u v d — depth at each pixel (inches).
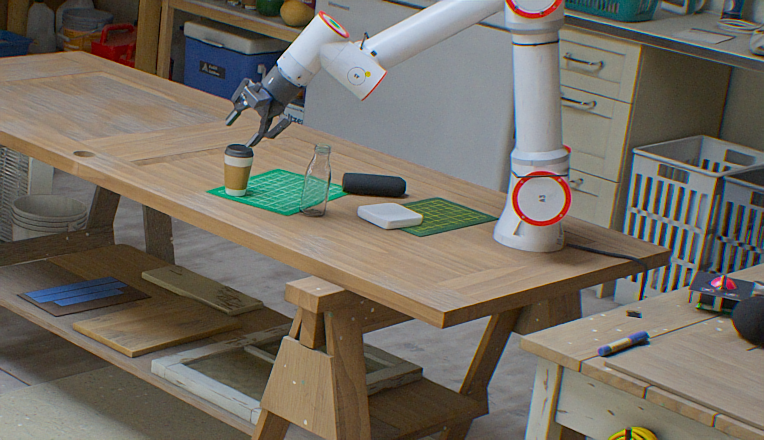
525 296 130.61
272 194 149.88
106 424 169.15
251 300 175.73
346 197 151.35
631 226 216.01
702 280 122.69
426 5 229.19
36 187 213.04
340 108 245.88
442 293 127.83
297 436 146.44
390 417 152.05
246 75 271.60
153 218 190.49
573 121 217.16
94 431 167.35
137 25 298.11
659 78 212.64
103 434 166.88
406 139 237.54
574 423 113.02
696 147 221.51
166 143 161.99
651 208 211.42
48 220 202.10
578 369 110.15
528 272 134.41
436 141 233.59
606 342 113.55
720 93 223.90
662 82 213.40
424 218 146.94
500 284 131.01
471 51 226.68
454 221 146.87
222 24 279.70
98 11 306.75
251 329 169.79
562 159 134.12
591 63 211.73
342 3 242.37
